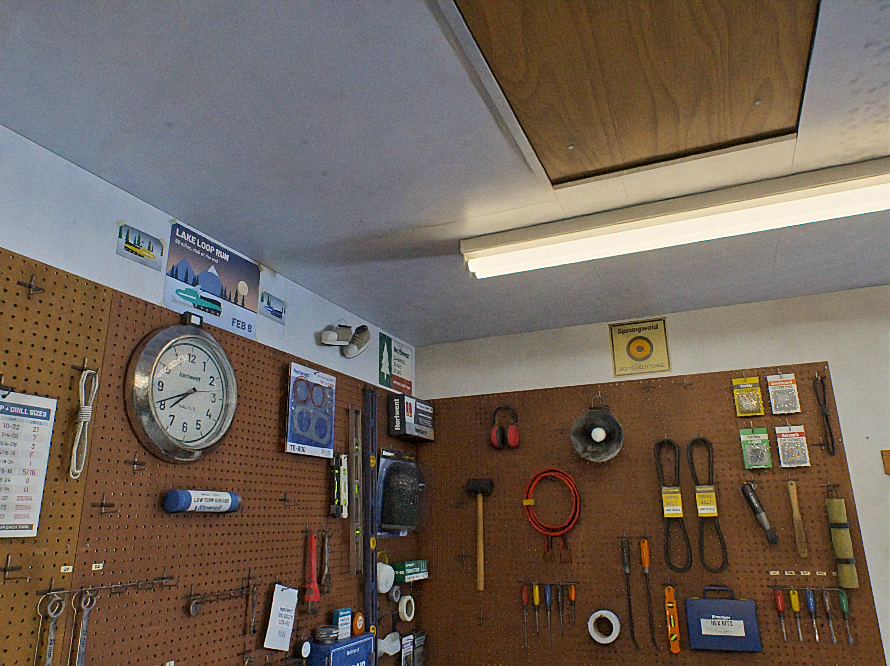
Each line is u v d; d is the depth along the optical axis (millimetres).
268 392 2082
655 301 2622
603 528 2631
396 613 2670
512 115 1393
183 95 1313
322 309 2489
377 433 2716
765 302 2632
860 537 2280
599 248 1841
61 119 1383
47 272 1425
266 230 1924
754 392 2509
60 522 1379
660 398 2674
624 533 2590
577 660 2542
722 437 2542
